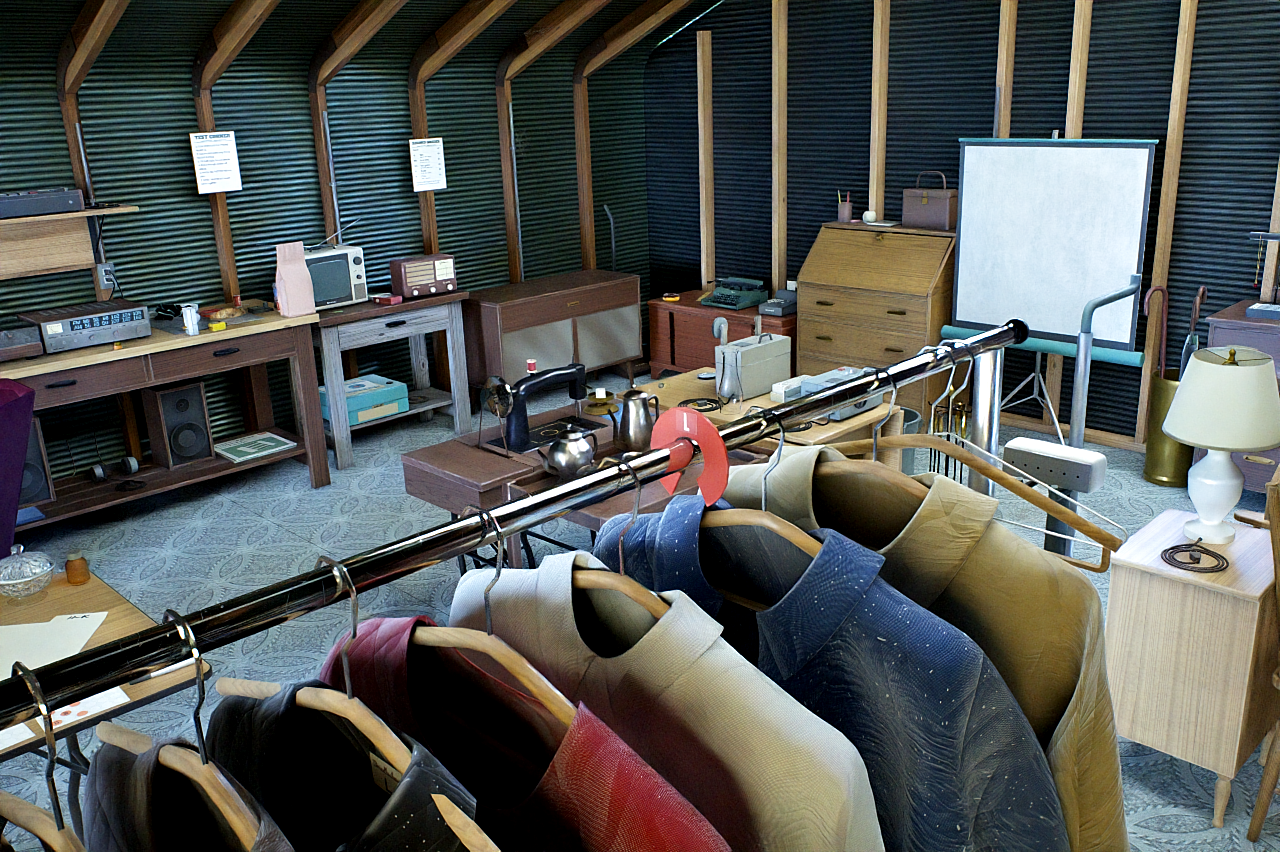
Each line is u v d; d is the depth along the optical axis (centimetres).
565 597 92.7
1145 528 290.2
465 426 610.5
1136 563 270.5
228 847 76.3
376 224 611.4
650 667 84.9
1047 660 104.0
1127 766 299.5
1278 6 463.3
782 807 78.3
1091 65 523.6
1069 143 491.5
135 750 75.4
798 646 94.9
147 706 347.2
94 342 457.1
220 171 534.1
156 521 500.2
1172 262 518.6
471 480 315.4
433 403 599.9
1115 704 284.8
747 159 685.6
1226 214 496.9
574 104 693.0
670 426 93.1
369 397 566.5
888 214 622.6
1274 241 477.2
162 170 524.4
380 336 560.6
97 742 328.7
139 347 457.8
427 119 621.4
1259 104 477.0
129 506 520.0
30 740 197.6
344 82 580.9
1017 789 93.1
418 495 339.2
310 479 534.8
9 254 474.3
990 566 103.6
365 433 618.6
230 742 84.9
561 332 633.8
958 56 569.8
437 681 94.5
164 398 500.5
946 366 118.4
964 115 575.7
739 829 81.1
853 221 613.8
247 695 84.6
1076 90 522.1
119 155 509.0
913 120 597.0
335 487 535.1
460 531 75.5
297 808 75.4
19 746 195.8
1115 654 281.4
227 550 465.1
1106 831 104.0
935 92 584.3
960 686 88.1
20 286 490.5
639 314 675.5
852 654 94.4
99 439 527.0
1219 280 505.7
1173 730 275.1
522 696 82.5
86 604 250.6
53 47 468.7
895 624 91.2
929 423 599.3
